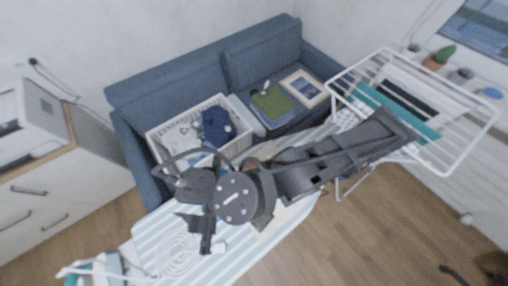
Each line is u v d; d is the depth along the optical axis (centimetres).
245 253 59.4
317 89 156.5
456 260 130.0
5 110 79.8
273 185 20.9
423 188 153.2
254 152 77.9
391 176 161.6
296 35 150.5
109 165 117.6
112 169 122.0
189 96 126.0
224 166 74.8
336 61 156.0
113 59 109.2
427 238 137.1
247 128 114.9
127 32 103.4
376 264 129.3
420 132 81.3
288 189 24.0
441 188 134.2
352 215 145.7
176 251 59.9
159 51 122.1
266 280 125.4
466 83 97.1
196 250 58.9
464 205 127.1
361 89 94.2
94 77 110.1
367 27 124.3
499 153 102.9
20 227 110.8
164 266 57.5
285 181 24.2
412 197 152.3
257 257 58.8
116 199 154.1
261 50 138.2
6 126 71.9
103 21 93.7
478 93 93.4
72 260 132.5
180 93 120.7
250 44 131.7
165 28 113.9
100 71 109.7
